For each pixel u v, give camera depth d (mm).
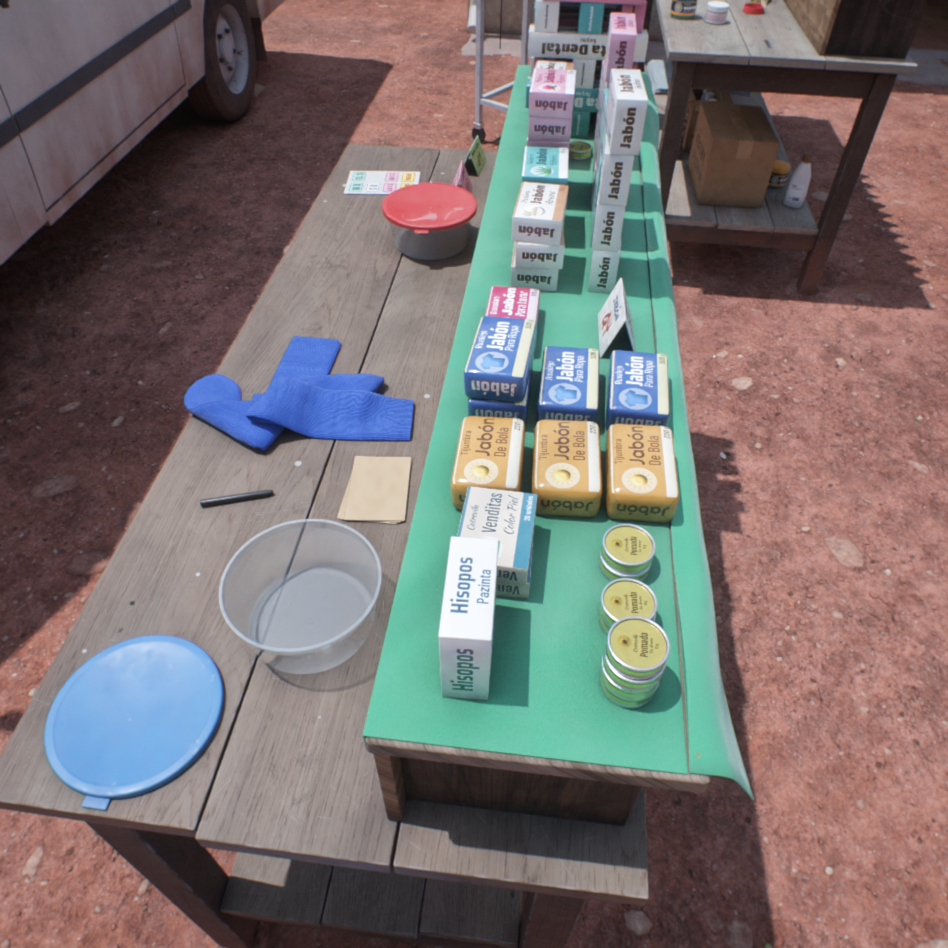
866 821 1398
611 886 635
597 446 681
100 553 1823
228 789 690
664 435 689
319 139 3560
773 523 1912
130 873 1327
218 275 2713
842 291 2671
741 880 1328
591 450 675
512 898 1092
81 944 1247
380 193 1521
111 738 714
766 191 2690
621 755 520
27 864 1331
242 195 3153
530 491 694
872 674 1613
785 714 1549
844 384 2305
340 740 724
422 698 549
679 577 625
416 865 646
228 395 1067
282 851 655
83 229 2947
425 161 1634
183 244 2867
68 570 1782
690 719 535
